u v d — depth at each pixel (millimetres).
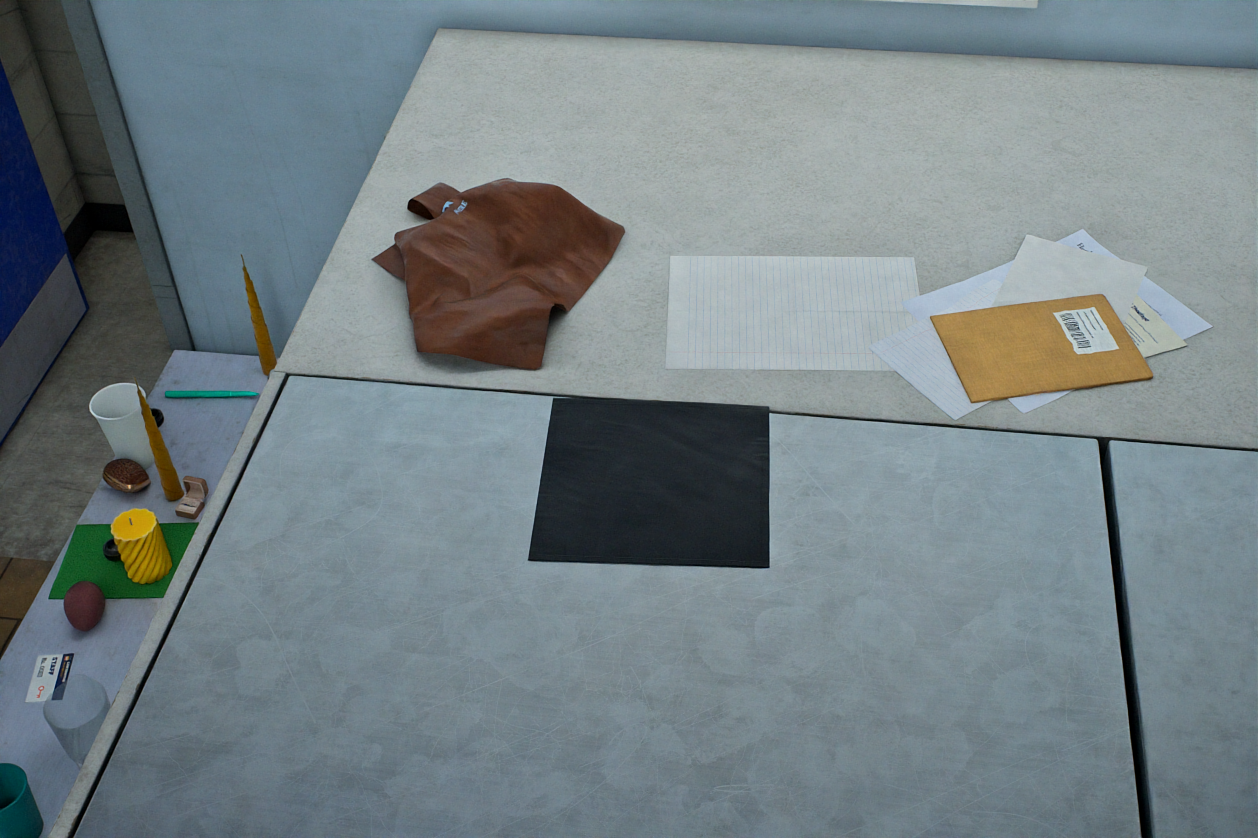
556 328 1742
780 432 1599
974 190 1922
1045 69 2133
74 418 3948
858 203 1907
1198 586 1432
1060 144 1994
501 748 1318
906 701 1344
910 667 1371
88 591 2253
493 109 2090
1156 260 1808
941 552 1471
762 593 1439
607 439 1596
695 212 1902
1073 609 1415
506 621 1421
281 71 2358
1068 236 1841
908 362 1682
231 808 1280
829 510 1515
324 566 1477
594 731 1328
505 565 1472
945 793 1274
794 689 1356
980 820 1255
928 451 1573
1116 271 1791
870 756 1303
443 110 2092
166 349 4143
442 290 1762
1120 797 1267
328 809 1277
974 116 2048
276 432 1618
